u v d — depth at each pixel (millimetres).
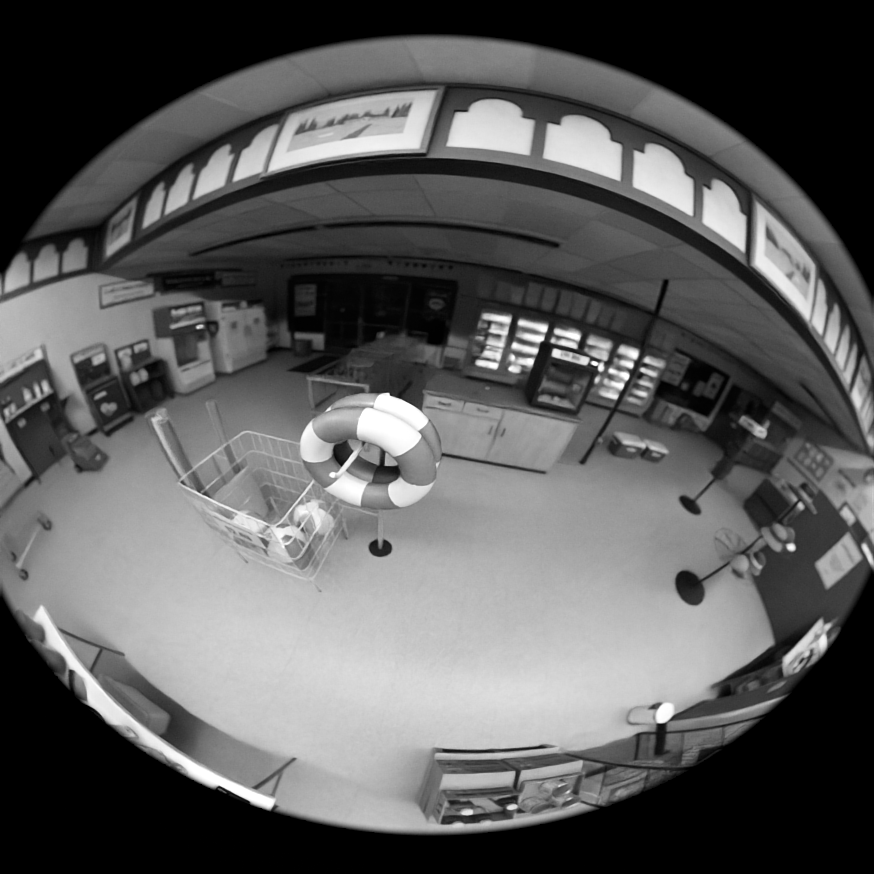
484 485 2605
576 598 1491
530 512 2318
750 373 4053
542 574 1700
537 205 1139
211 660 699
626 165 489
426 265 4726
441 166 794
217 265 3363
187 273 2793
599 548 1942
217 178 702
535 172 700
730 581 1333
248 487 1573
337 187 1087
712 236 575
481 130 546
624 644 1066
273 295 5457
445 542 1923
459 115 472
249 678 697
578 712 640
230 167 647
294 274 5112
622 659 954
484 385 2821
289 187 958
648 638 1061
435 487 2492
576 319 4483
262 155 635
